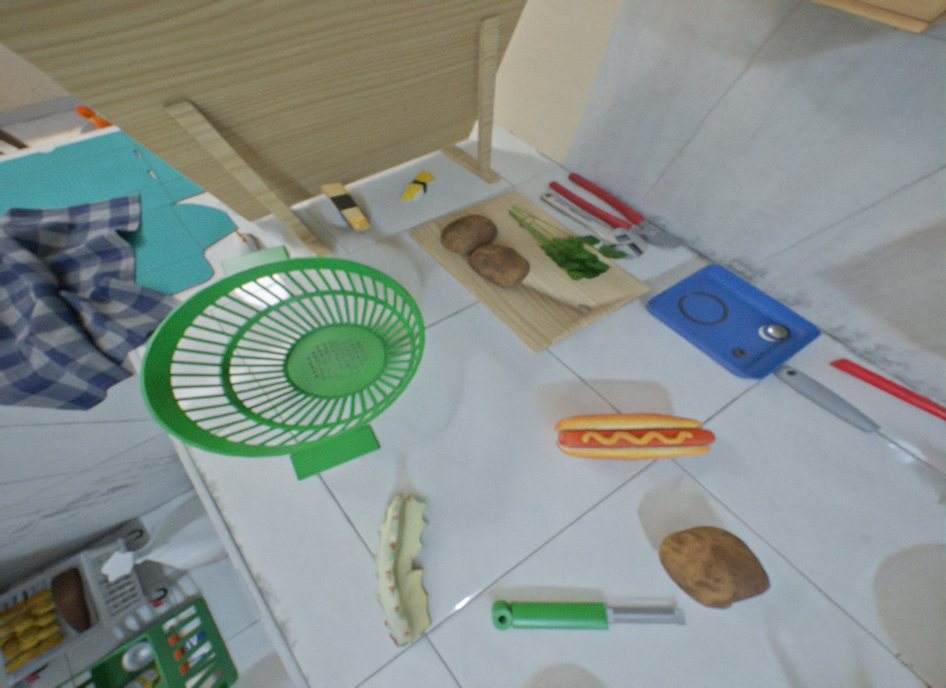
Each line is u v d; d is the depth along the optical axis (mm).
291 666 227
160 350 241
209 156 274
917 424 312
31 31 149
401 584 236
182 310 254
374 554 259
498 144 502
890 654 235
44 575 835
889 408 319
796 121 256
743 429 307
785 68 240
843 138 244
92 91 185
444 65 310
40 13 145
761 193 310
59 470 500
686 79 291
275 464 288
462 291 376
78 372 317
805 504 279
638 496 280
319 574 252
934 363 303
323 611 242
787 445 301
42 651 794
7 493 479
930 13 155
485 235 354
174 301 362
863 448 301
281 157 321
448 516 271
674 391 324
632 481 285
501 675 227
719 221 361
